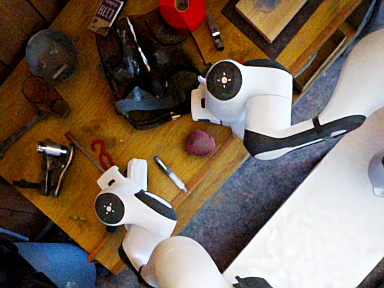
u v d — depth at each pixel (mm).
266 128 704
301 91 1685
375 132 1191
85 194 1094
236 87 657
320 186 1209
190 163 1088
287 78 698
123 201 757
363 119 624
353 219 1224
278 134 699
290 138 686
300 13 1039
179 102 1002
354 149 1196
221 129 1078
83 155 1080
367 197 1216
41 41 1024
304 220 1221
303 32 1049
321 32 1053
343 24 1664
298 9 1030
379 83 559
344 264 1241
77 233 1107
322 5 1041
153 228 809
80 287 1690
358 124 628
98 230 1107
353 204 1218
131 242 823
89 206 1098
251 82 668
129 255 824
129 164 921
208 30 1044
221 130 1078
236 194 1980
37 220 1802
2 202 1470
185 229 1998
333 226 1225
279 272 1241
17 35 982
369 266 1244
